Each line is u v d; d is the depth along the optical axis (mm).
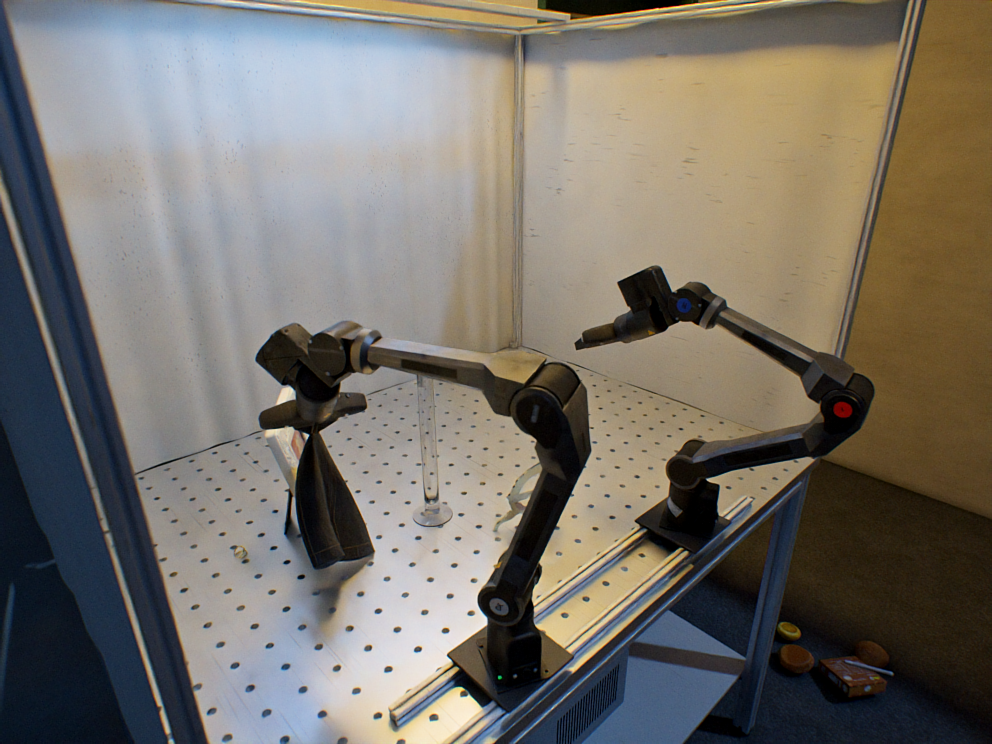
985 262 2472
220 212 1327
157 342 1315
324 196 1479
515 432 1526
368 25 1435
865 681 1863
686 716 1571
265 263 1429
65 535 618
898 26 1118
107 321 1241
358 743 780
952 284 2570
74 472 439
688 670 1700
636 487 1304
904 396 2817
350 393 907
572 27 1578
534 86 1747
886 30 1133
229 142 1301
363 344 742
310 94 1388
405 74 1536
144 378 1321
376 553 1113
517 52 1734
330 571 1070
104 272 1214
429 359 716
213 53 1234
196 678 870
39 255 323
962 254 2518
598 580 1048
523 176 1868
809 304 1368
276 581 1047
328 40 1380
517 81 1756
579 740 1489
